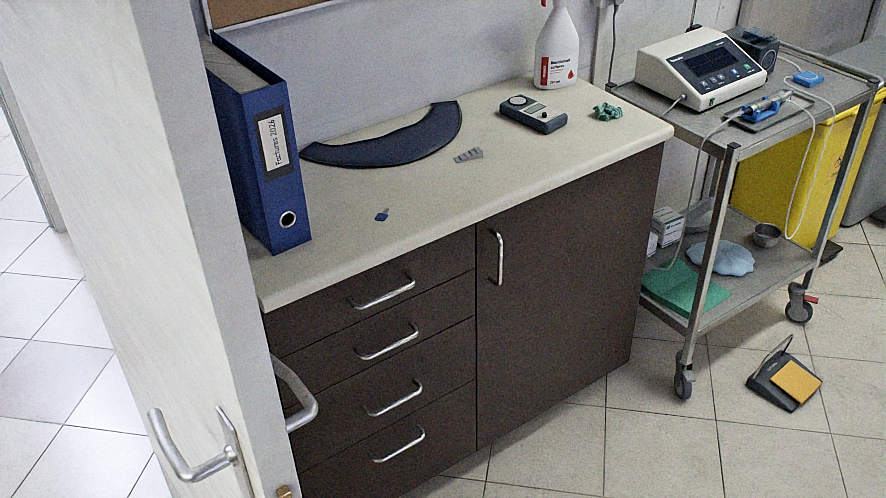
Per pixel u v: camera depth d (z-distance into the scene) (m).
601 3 1.983
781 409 2.201
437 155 1.688
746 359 2.357
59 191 1.340
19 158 3.415
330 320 1.465
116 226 0.946
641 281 2.055
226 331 0.689
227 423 0.818
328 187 1.598
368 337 1.549
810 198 2.541
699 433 2.142
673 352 2.388
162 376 1.159
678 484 2.014
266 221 1.373
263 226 1.396
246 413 0.753
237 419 0.780
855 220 2.848
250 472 0.841
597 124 1.780
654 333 2.455
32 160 2.772
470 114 1.833
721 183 1.818
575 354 2.044
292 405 1.522
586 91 1.912
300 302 1.399
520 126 1.781
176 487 1.768
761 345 2.402
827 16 2.703
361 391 1.618
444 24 1.783
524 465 2.072
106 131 0.754
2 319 2.582
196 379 0.898
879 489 1.988
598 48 2.099
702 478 2.027
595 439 2.134
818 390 2.253
